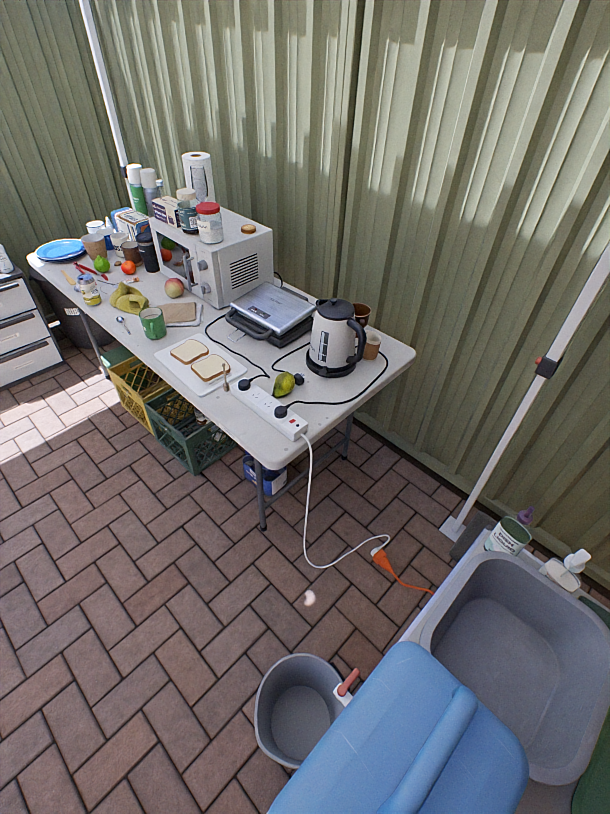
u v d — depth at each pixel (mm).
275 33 1478
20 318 2233
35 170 2359
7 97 2120
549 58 990
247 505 1888
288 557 1716
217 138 1990
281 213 1918
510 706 791
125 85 2311
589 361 1284
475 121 1185
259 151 1834
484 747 496
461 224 1359
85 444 2122
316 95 1499
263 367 1445
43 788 1202
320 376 1417
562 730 708
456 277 1462
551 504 1618
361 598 1605
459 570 983
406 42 1214
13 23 2005
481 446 1759
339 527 1820
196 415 2150
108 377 2469
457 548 1689
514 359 1454
